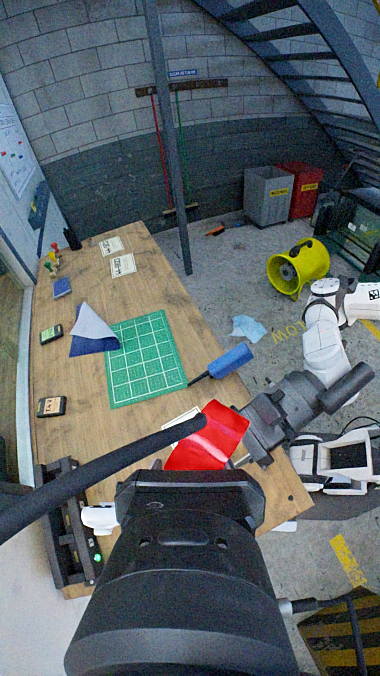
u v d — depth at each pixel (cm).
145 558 7.9
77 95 148.3
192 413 59.0
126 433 57.9
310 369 37.7
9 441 58.9
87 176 207.0
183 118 193.9
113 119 175.0
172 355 69.5
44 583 34.9
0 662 16.6
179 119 188.6
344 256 217.7
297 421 34.7
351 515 91.9
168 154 141.7
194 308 79.5
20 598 27.8
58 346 77.2
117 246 108.8
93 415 61.6
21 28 92.1
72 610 36.3
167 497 15.2
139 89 160.1
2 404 66.2
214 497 15.0
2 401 66.9
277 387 38.2
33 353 76.9
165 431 6.3
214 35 137.1
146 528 10.1
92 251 109.8
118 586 6.7
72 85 140.5
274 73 175.0
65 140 173.6
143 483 16.8
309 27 94.1
